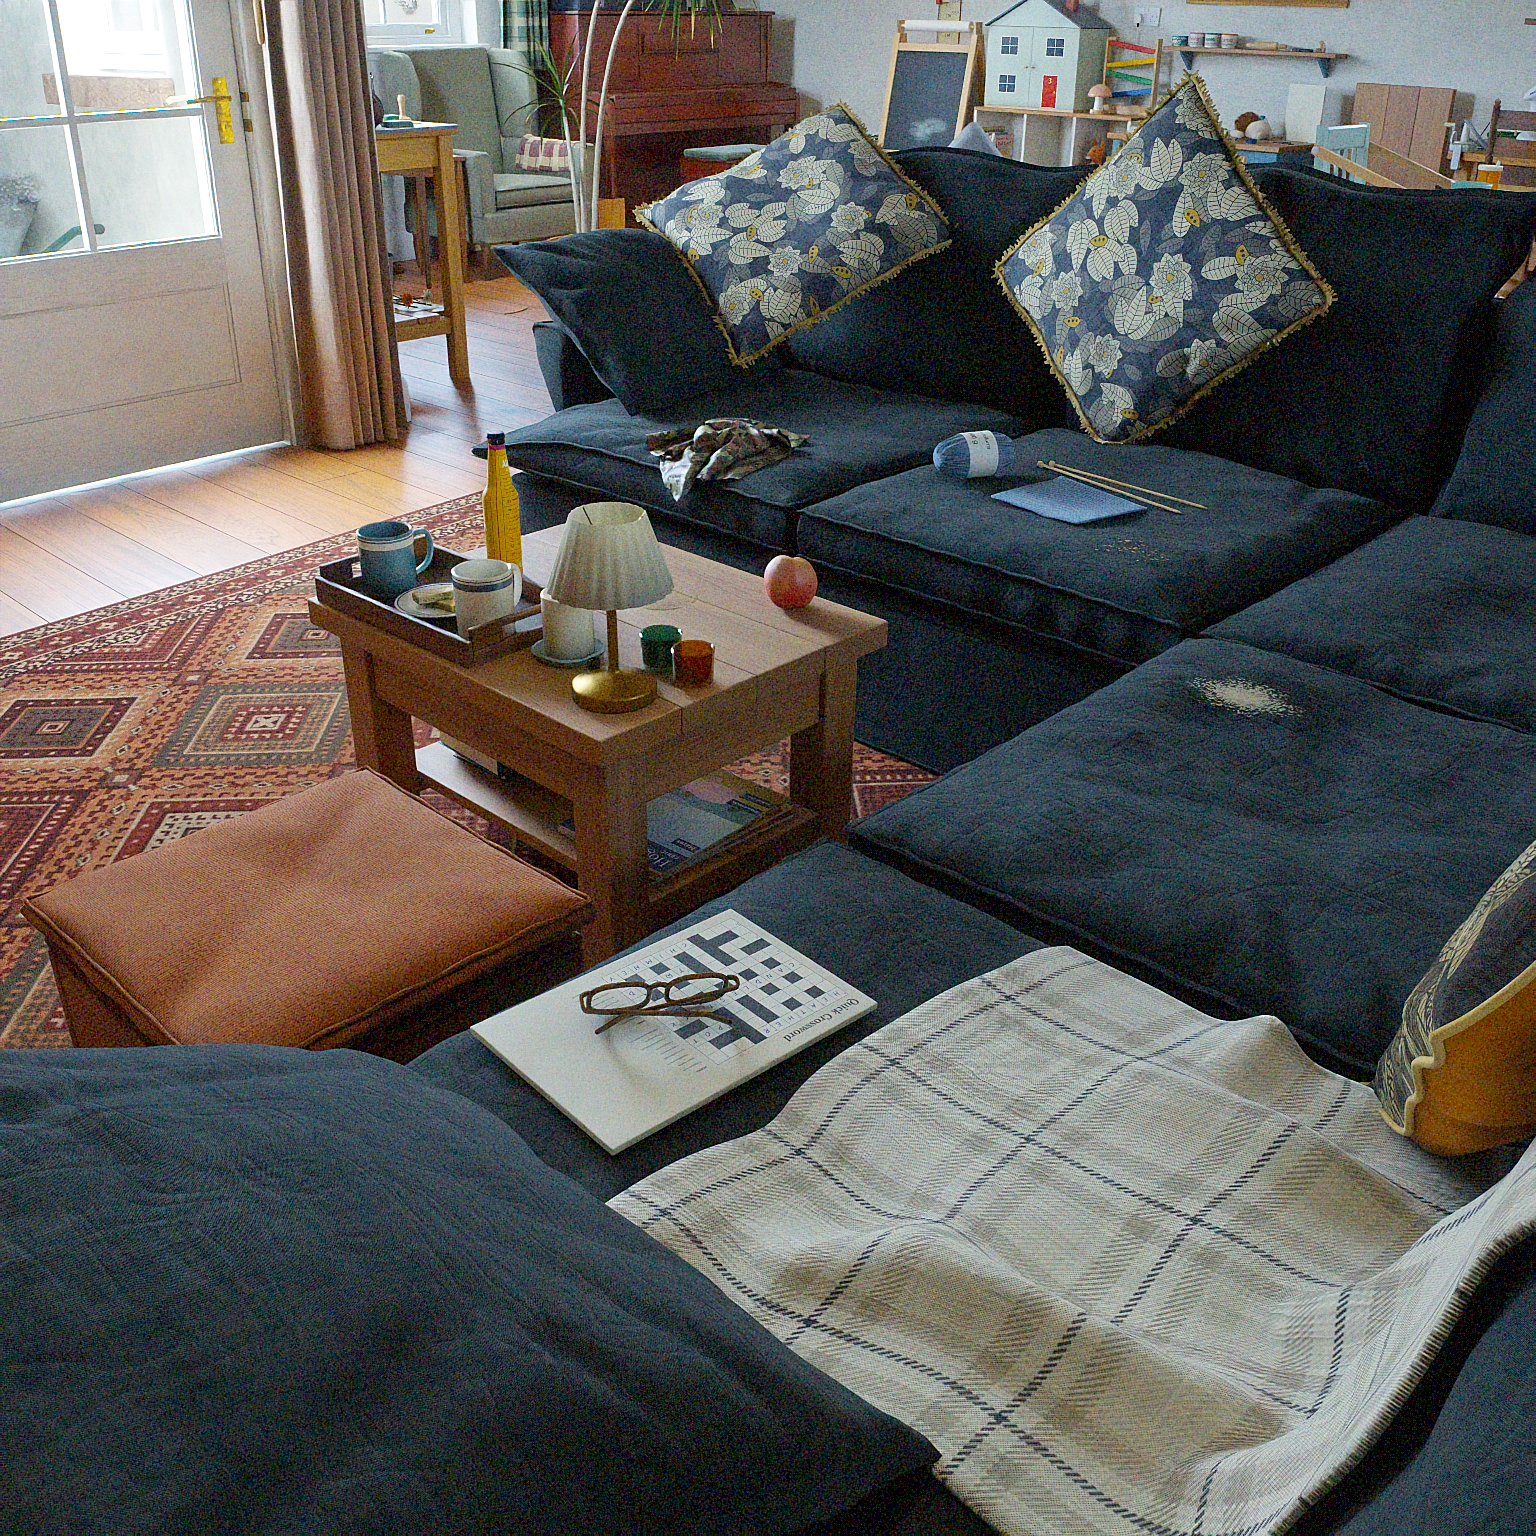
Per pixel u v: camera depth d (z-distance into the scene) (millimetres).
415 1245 707
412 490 4072
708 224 3284
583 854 1942
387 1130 819
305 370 4373
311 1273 646
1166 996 1288
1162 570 2254
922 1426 869
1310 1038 1288
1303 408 2726
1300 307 2615
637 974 1281
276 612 3243
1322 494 2614
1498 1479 485
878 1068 1187
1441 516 2612
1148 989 1297
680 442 2889
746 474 2736
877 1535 816
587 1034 1202
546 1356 687
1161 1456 839
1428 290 2595
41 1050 829
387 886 1565
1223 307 2676
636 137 8069
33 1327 566
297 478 4172
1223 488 2622
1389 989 1295
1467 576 2229
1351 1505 664
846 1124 1131
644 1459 680
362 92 4063
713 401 3158
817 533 2600
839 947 1350
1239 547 2363
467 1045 1208
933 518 2502
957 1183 1063
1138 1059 1171
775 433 2801
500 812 2216
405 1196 747
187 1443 542
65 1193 643
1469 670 1941
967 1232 1002
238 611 3248
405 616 2029
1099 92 7227
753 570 2765
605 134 7679
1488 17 6185
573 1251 808
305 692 2871
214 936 1468
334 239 4161
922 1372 906
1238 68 7020
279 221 4195
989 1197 1045
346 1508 551
